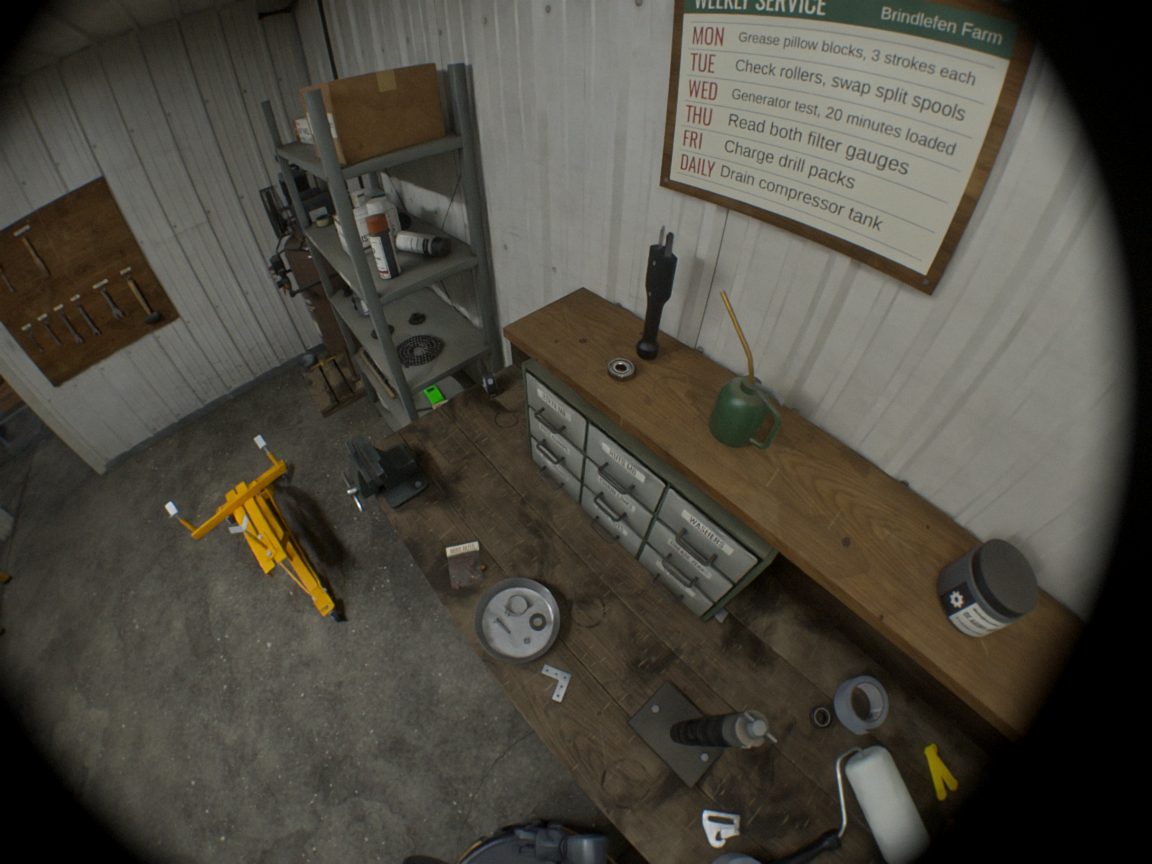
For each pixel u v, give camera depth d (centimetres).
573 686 71.8
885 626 37.6
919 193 34.6
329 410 250.8
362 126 84.9
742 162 51.6
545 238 101.1
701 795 53.8
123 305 188.5
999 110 23.4
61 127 124.4
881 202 38.8
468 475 112.3
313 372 272.0
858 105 35.4
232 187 204.0
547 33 67.8
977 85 24.0
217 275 225.2
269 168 214.3
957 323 38.3
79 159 138.6
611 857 86.5
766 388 52.6
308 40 171.2
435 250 122.9
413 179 149.2
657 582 86.7
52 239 143.9
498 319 147.6
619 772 58.9
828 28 33.0
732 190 55.2
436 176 133.3
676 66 51.1
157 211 181.4
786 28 36.7
